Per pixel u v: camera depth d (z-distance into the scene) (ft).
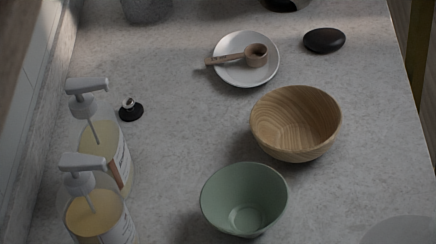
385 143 3.007
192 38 3.708
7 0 1.519
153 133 3.244
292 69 3.426
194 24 3.793
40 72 3.314
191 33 3.740
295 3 3.708
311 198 2.853
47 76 3.344
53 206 3.012
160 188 3.001
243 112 3.261
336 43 3.434
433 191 2.795
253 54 3.499
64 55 3.619
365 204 2.795
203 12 3.859
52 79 3.396
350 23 3.616
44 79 3.331
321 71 3.387
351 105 3.197
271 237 2.745
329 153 3.011
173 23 3.825
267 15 3.760
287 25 3.676
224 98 3.346
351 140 3.046
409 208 2.753
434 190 2.798
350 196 2.834
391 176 2.877
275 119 3.102
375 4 3.700
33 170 3.039
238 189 2.821
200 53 3.610
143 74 3.554
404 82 3.255
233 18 3.783
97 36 3.836
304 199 2.855
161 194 2.977
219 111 3.287
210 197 2.737
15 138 2.938
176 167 3.074
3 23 1.458
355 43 3.499
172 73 3.528
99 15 3.975
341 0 3.765
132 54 3.682
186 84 3.455
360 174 2.906
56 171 3.157
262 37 3.541
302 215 2.799
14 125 2.939
